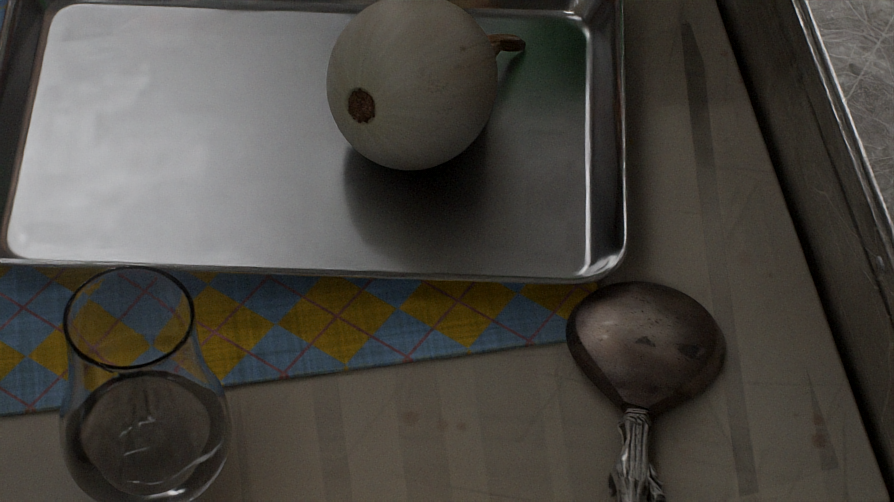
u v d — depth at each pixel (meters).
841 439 0.990
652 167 1.089
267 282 1.038
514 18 1.147
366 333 1.020
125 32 1.137
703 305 1.036
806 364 1.016
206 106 1.106
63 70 1.120
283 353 1.013
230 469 0.976
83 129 1.096
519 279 1.016
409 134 1.037
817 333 1.027
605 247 1.041
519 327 1.024
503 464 0.979
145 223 1.059
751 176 1.086
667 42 1.143
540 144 1.093
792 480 0.976
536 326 1.024
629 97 1.118
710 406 1.000
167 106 1.106
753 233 1.064
